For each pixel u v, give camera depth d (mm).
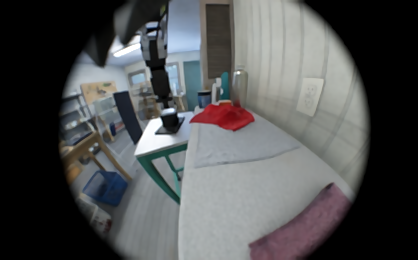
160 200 704
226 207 96
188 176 142
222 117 321
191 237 63
